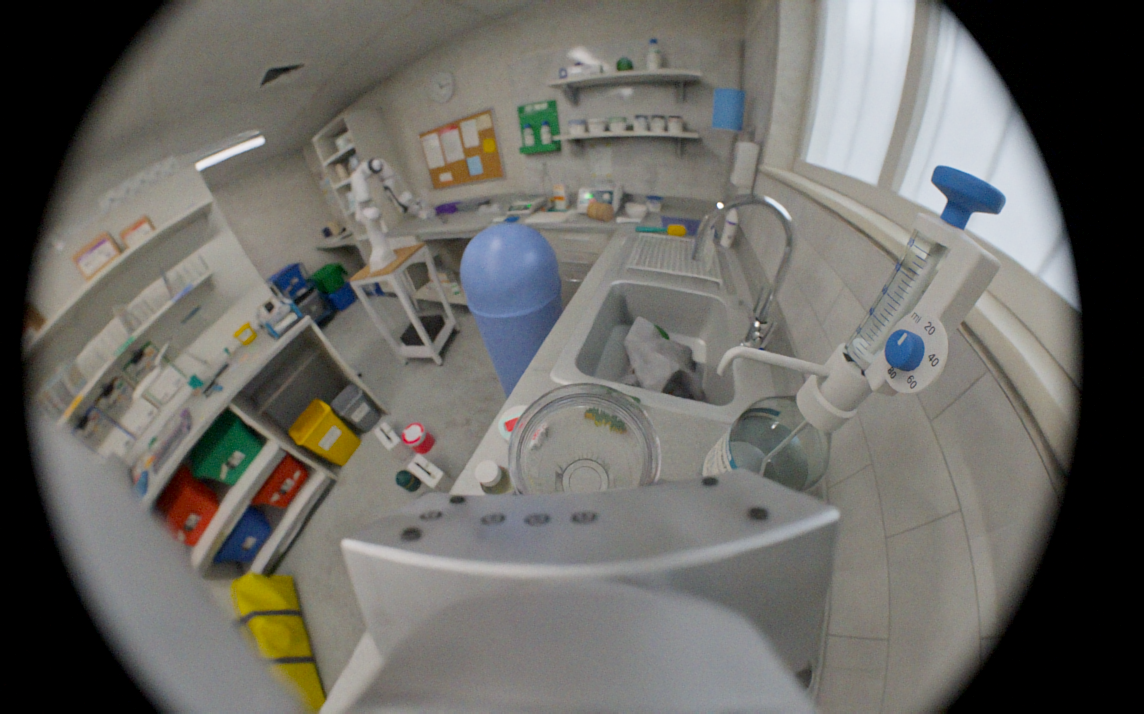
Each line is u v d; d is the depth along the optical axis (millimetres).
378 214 1306
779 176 553
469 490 419
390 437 1371
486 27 977
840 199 321
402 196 1547
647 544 52
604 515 71
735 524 50
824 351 356
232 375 811
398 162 1997
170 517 431
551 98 1274
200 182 589
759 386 484
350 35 630
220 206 1525
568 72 1018
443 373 1946
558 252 1517
